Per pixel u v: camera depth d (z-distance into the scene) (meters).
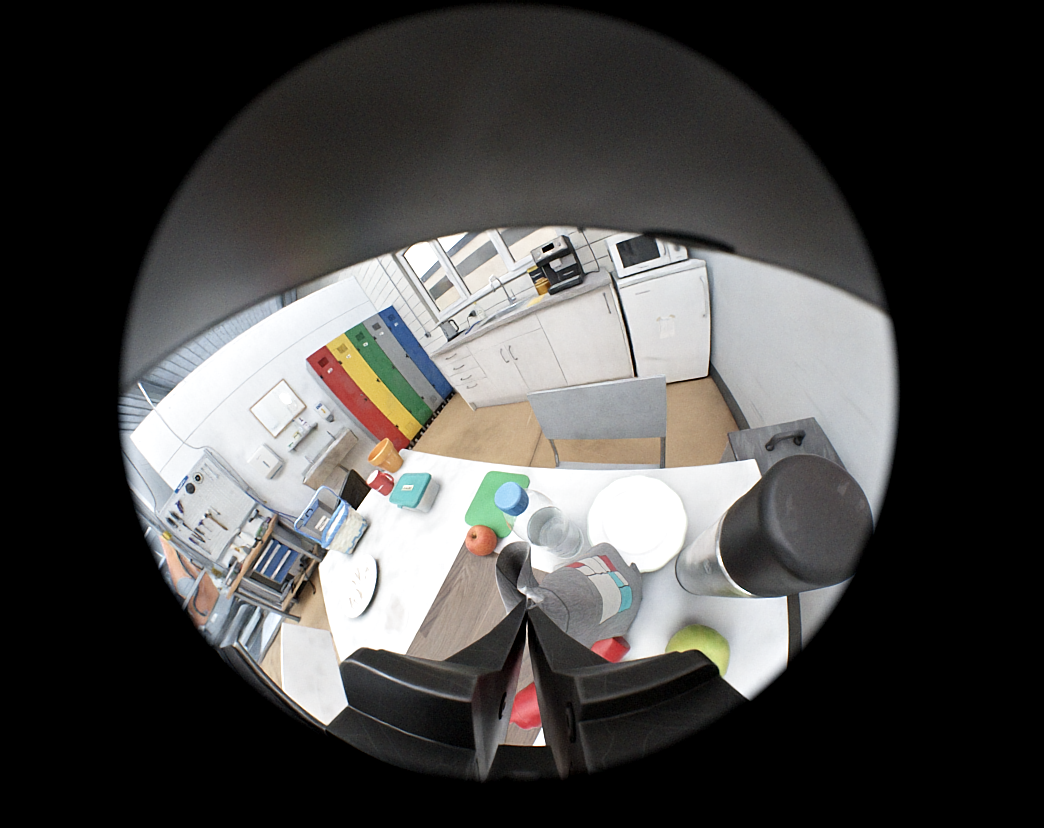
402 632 0.211
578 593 0.084
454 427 2.417
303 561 1.125
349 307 2.357
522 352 1.592
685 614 0.104
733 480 0.185
